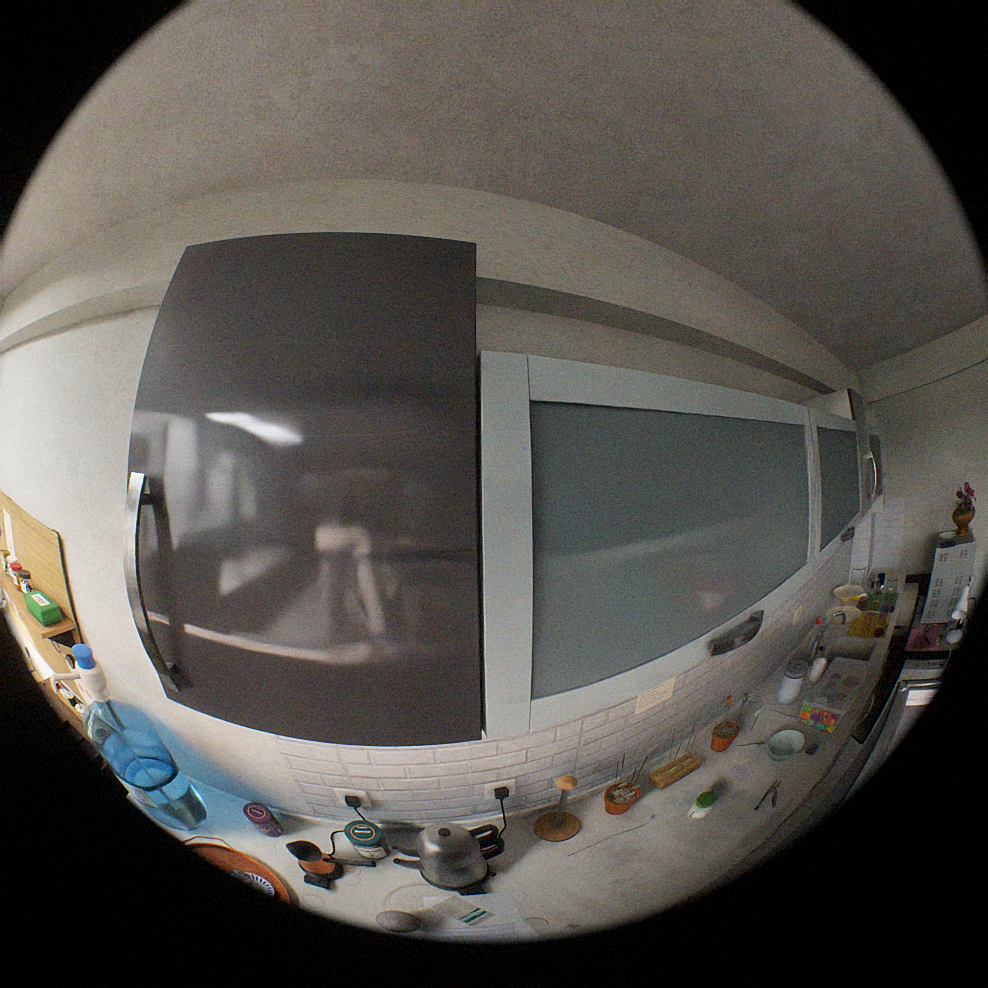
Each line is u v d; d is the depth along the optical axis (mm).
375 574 254
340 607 238
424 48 272
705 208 606
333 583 242
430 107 410
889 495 1085
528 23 223
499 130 475
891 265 405
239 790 238
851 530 565
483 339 680
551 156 539
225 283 258
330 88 317
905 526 844
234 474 234
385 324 300
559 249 669
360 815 318
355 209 555
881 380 1181
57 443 290
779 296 901
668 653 314
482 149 526
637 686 293
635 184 587
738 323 846
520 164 567
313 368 273
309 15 133
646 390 372
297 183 531
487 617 271
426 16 201
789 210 491
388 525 266
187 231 434
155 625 163
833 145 207
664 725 600
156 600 173
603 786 494
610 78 320
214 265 256
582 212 709
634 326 778
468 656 258
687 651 321
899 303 547
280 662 206
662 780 438
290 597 227
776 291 876
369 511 264
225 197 474
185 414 226
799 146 283
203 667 173
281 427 255
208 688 166
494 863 224
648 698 607
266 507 238
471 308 328
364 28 202
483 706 258
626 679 291
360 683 224
